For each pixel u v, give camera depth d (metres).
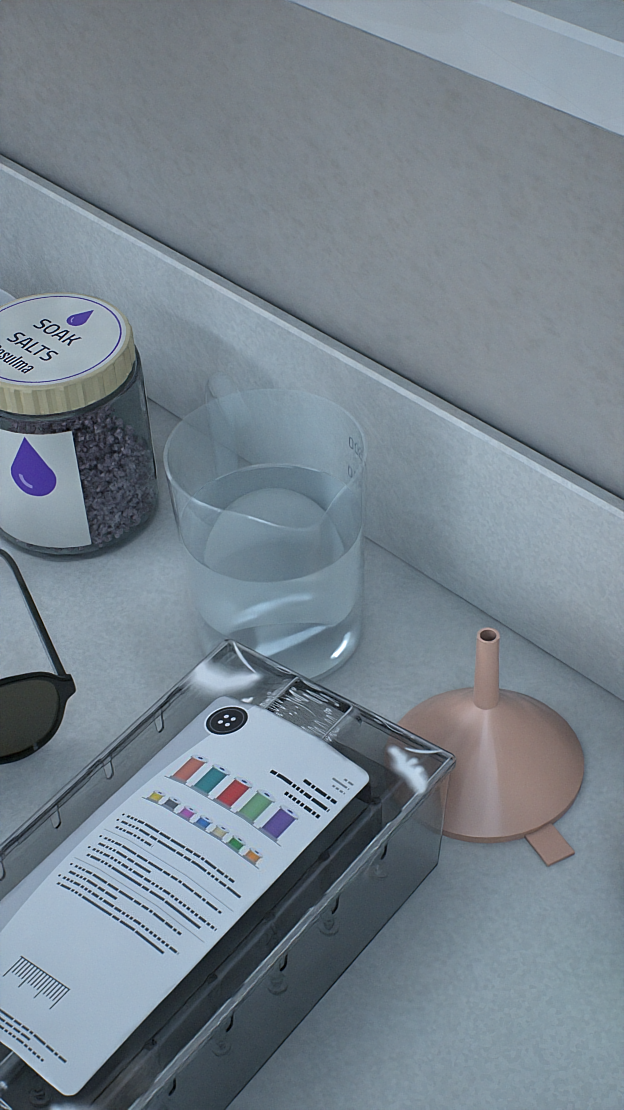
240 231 0.864
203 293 0.895
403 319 0.802
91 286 0.979
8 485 0.869
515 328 0.746
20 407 0.833
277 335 0.864
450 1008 0.687
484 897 0.727
